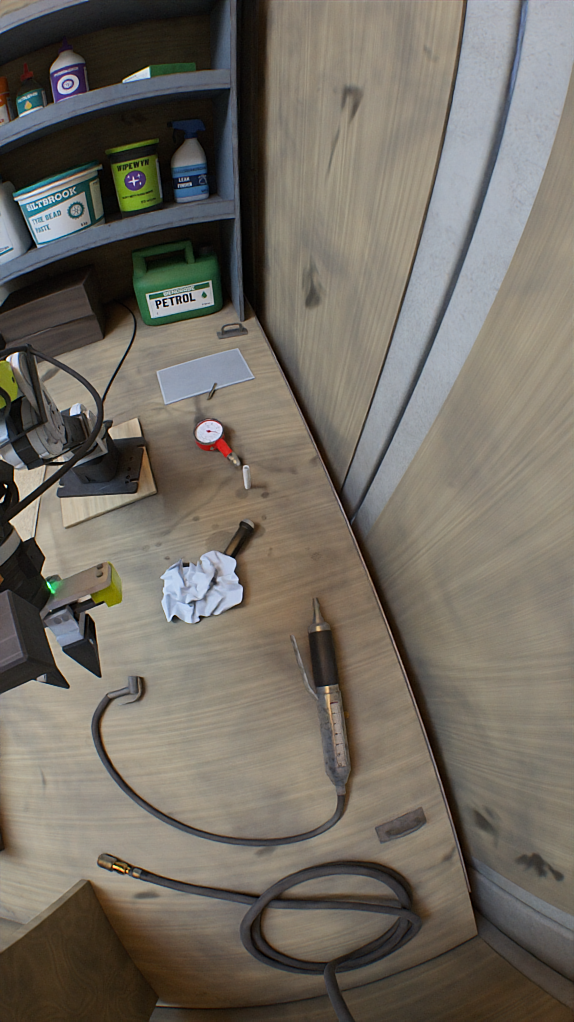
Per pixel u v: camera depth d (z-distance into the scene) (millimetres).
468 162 164
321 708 431
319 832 349
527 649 258
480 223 191
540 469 221
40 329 745
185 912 265
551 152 93
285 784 397
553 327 169
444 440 340
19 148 405
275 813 373
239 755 418
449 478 348
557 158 93
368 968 186
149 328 883
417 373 372
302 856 334
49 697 434
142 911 254
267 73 335
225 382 761
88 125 444
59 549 562
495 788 297
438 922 234
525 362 206
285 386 762
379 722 443
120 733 421
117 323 905
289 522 602
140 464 635
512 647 280
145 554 566
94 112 325
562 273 142
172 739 424
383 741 428
